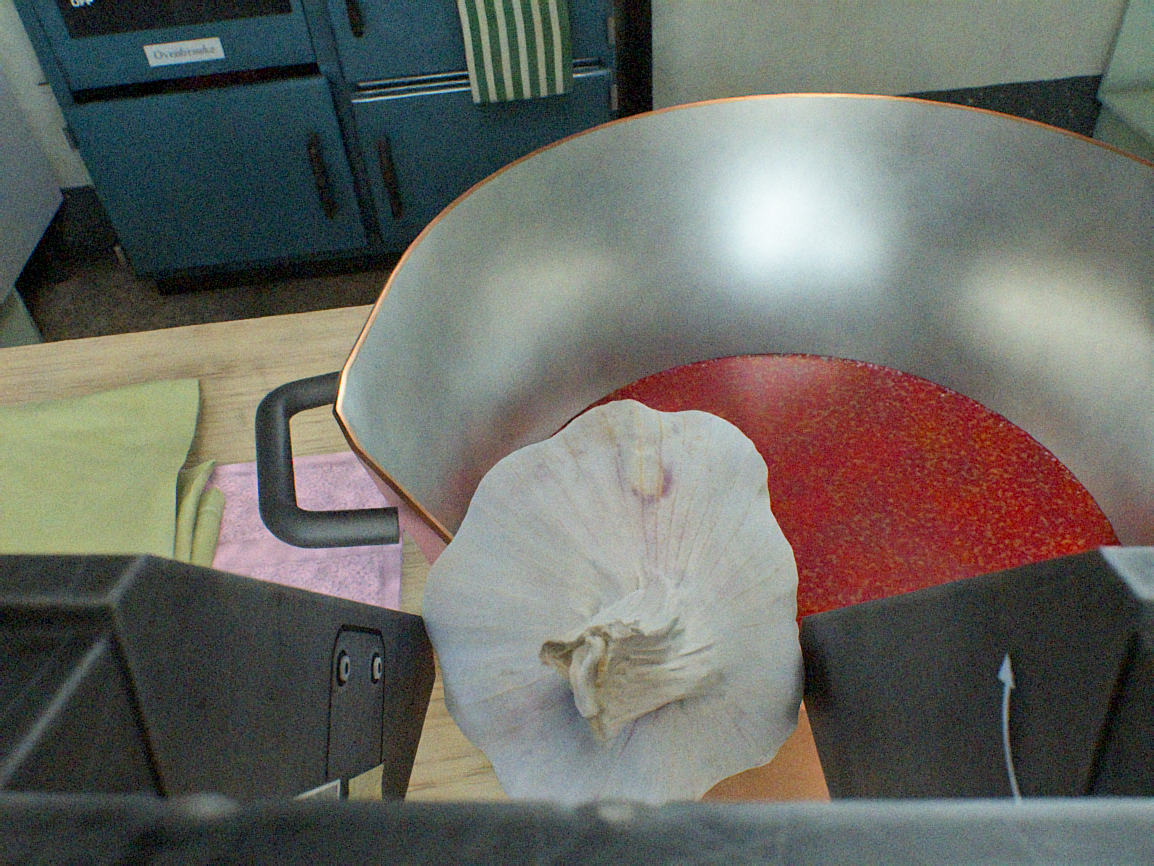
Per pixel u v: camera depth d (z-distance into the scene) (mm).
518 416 436
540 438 455
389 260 2005
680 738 119
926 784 84
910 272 451
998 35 2001
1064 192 391
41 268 2139
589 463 127
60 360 574
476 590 124
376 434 312
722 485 128
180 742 60
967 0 1944
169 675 59
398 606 417
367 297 1958
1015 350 433
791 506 419
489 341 407
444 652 130
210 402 535
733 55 1981
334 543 273
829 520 412
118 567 55
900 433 447
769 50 1982
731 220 454
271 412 305
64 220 2087
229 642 68
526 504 124
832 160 435
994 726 69
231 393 539
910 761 89
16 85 1880
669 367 491
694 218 451
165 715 58
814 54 1996
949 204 426
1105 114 2120
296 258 1947
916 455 436
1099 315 393
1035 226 405
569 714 119
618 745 119
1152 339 372
